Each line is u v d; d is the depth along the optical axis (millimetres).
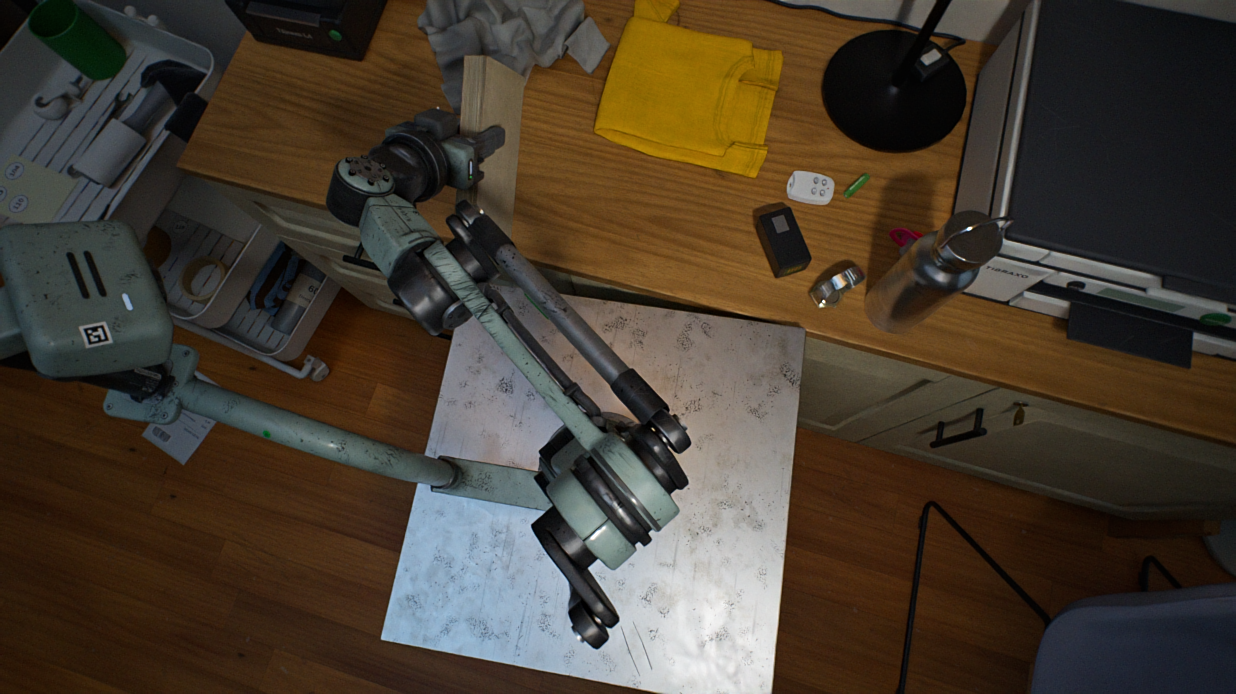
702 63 928
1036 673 1023
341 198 453
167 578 1562
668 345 798
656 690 697
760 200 877
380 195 457
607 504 334
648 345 799
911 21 932
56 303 359
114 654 1521
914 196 868
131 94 1089
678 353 795
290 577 1549
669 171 895
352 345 1697
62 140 1076
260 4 904
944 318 822
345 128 937
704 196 882
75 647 1529
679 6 966
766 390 778
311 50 961
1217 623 874
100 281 377
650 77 925
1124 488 1136
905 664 1427
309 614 1525
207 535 1584
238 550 1571
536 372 390
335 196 456
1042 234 671
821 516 1531
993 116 797
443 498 761
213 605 1540
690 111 909
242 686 1490
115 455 1648
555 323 372
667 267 858
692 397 780
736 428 767
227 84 966
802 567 1503
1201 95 704
